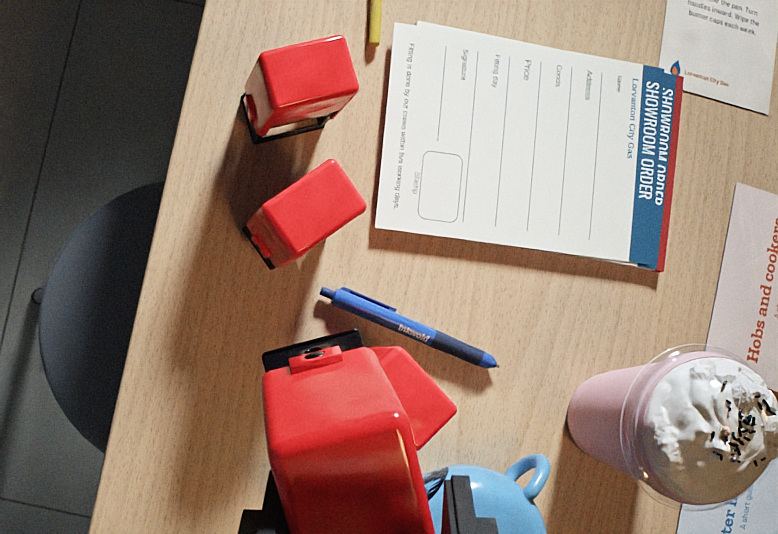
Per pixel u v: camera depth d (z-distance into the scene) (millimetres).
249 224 597
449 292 647
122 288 931
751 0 666
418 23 640
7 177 1370
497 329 649
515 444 649
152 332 632
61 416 1372
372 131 645
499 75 643
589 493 653
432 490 592
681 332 660
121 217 932
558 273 653
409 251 646
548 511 651
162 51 1389
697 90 662
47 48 1377
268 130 593
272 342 638
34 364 1370
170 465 632
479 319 649
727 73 664
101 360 929
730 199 664
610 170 648
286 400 269
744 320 661
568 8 657
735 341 660
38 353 1371
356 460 239
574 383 653
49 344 928
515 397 650
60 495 1370
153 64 1388
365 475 239
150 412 632
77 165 1378
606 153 648
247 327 637
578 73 647
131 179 1383
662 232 652
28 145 1373
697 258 661
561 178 646
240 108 639
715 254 662
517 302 651
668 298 659
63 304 927
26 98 1374
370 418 239
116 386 930
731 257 661
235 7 639
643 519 656
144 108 1386
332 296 632
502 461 649
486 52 642
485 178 642
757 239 662
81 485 1373
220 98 638
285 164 640
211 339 635
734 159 665
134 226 933
